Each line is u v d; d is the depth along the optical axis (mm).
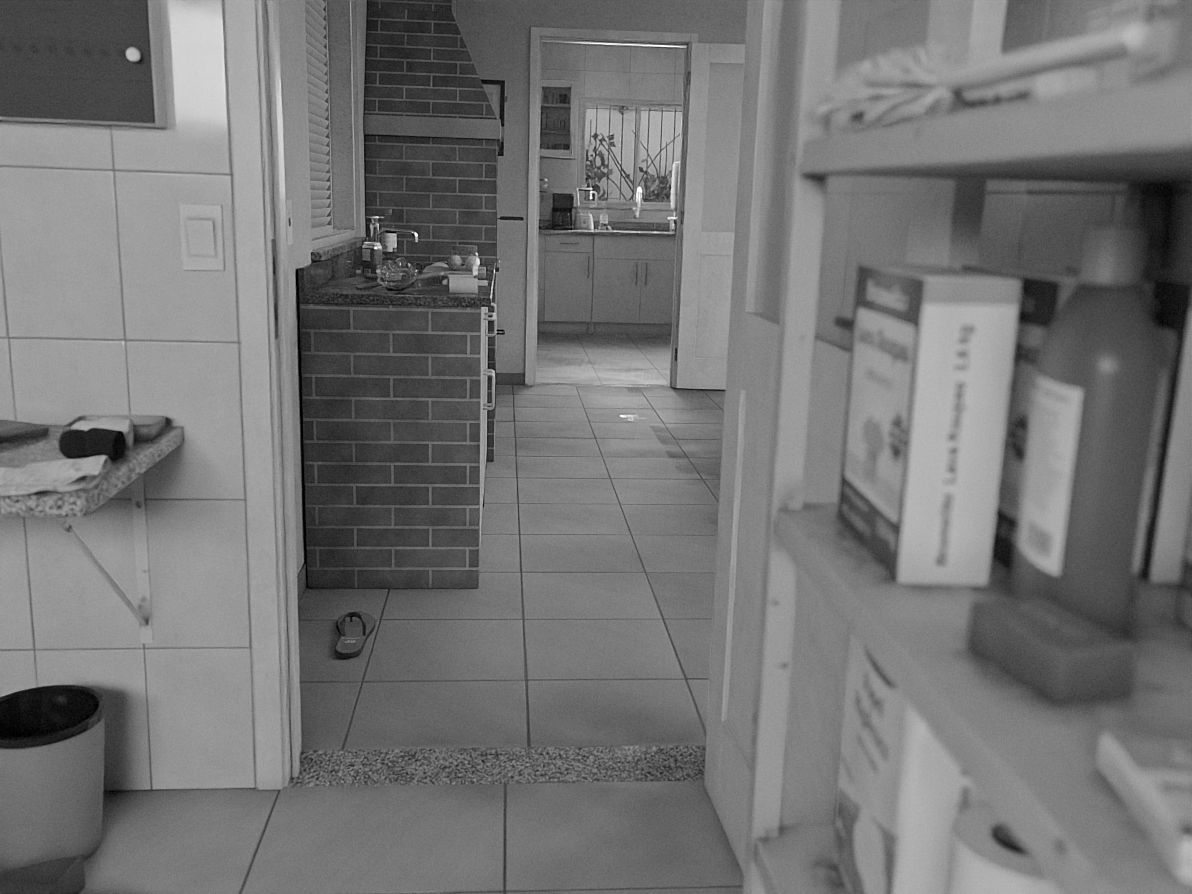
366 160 4686
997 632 745
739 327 2012
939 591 892
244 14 1923
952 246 1181
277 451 2103
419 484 3317
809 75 1028
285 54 3001
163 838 2070
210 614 2161
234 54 1936
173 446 2012
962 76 762
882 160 821
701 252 6890
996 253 1469
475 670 2822
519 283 6928
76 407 2055
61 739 1898
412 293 3248
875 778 1004
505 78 6658
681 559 3737
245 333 2040
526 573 3556
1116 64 904
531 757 2396
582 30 6622
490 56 6625
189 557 2133
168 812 2155
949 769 921
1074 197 1273
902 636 797
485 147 4711
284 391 2119
